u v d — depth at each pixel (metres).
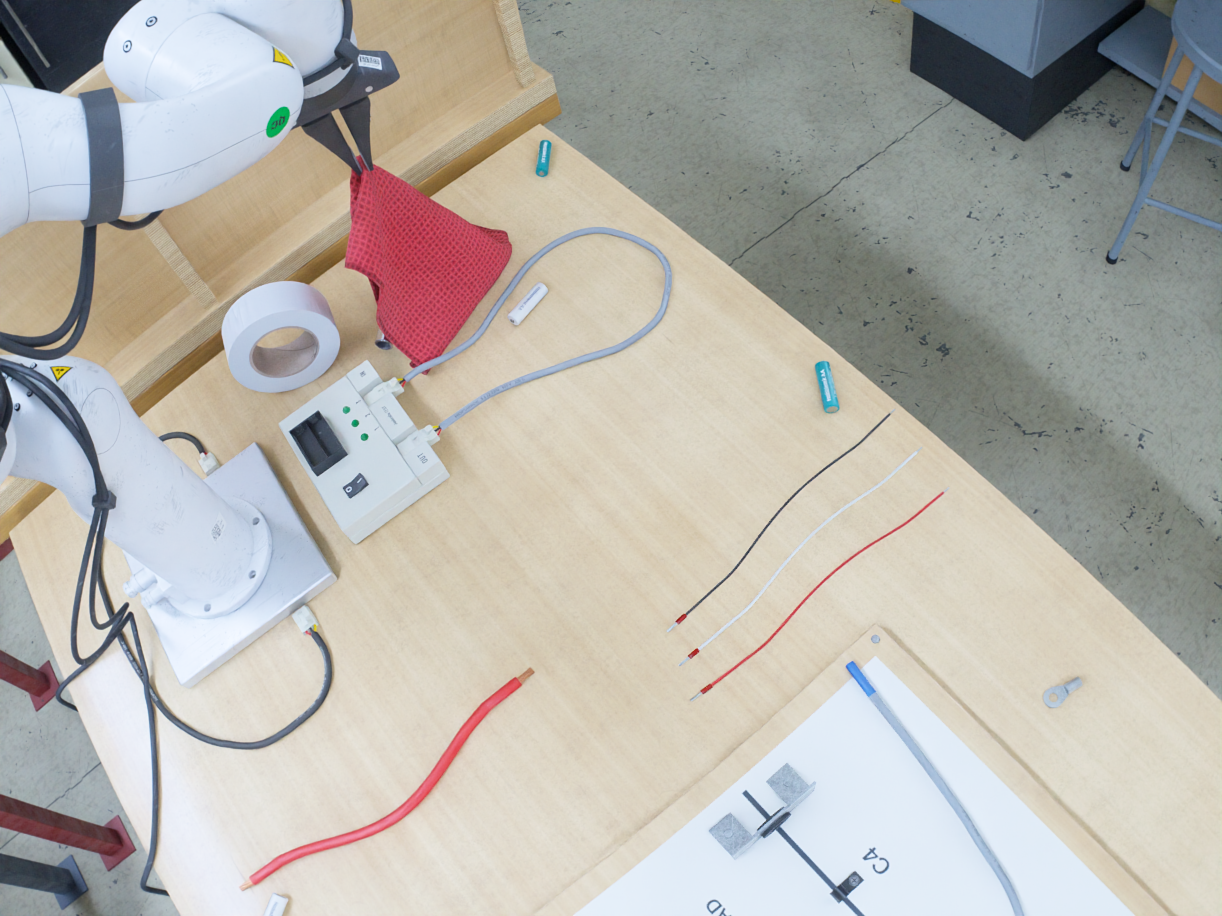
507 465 0.889
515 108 1.113
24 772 1.764
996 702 0.708
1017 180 2.100
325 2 0.549
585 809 0.724
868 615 0.764
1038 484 1.731
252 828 0.753
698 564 0.811
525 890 0.698
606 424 0.893
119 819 1.680
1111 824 0.640
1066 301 1.917
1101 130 2.145
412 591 0.841
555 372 0.928
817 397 0.870
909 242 2.056
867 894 0.644
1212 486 1.654
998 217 2.054
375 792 0.756
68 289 0.899
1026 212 2.050
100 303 0.945
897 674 0.724
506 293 0.981
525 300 0.962
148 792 0.781
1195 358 1.795
